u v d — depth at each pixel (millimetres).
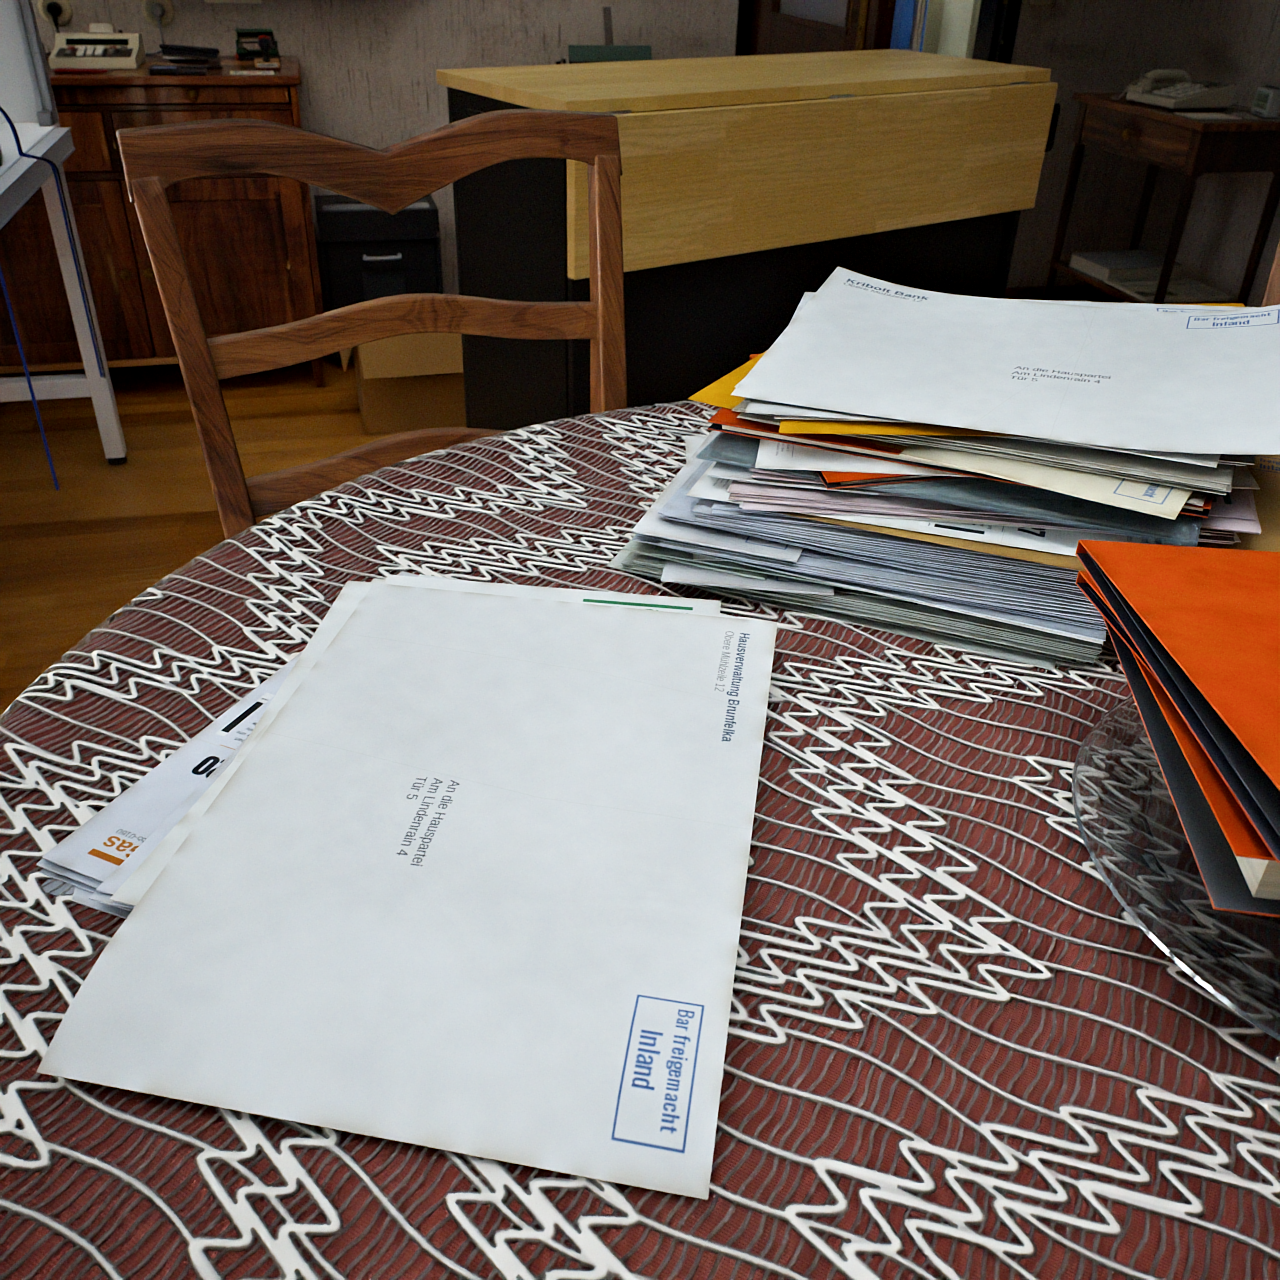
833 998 476
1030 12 3734
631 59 3375
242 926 470
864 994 478
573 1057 425
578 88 1927
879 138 2169
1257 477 760
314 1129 419
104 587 2323
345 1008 439
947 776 605
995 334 804
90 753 599
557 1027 433
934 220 2353
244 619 716
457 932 470
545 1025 434
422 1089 418
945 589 699
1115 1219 398
